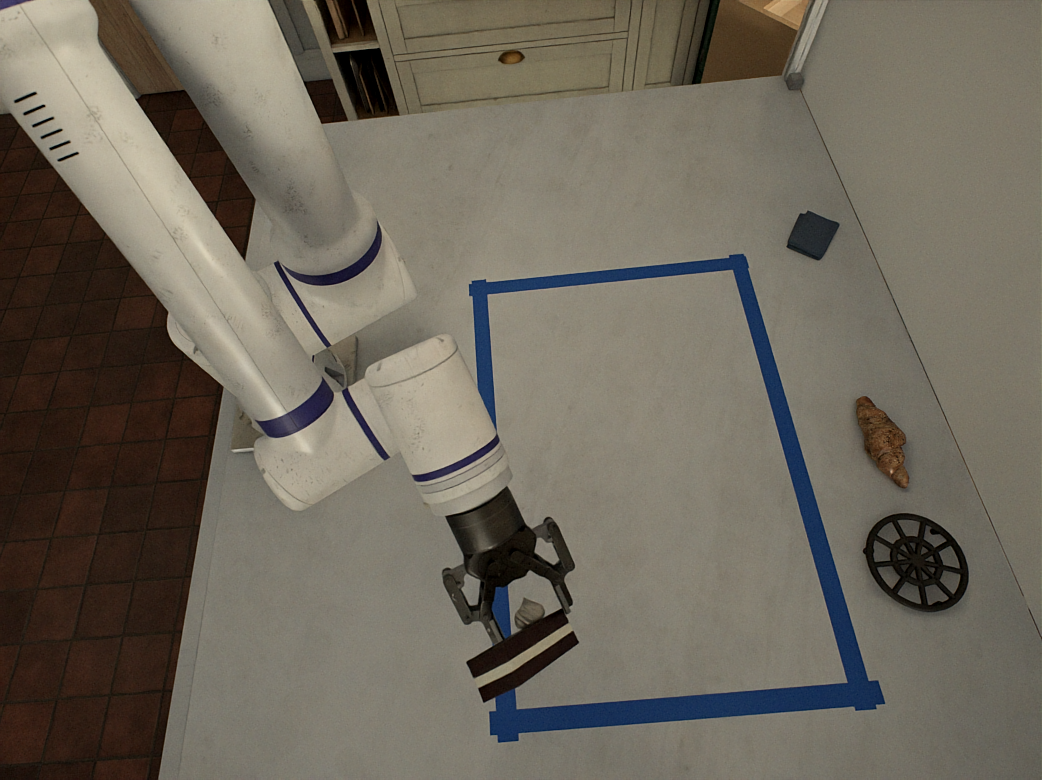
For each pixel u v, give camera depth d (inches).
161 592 71.72
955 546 36.00
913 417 40.71
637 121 55.48
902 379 42.04
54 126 17.97
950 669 33.75
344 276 33.41
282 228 30.70
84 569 73.57
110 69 18.87
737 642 35.08
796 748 32.51
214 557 39.30
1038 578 34.01
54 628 70.55
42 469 80.14
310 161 27.55
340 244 32.25
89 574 73.25
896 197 43.51
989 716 32.61
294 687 35.45
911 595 35.64
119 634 69.79
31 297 93.93
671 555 37.57
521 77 92.59
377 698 34.91
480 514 23.33
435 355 22.25
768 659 34.57
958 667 33.77
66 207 102.59
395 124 57.34
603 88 95.02
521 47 87.82
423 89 93.28
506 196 52.22
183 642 37.10
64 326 90.90
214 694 35.53
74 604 71.69
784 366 43.07
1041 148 31.12
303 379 24.60
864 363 42.79
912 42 40.13
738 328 44.74
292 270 32.98
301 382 24.51
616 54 89.86
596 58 90.57
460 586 24.43
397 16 82.42
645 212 50.43
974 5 34.55
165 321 90.13
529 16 84.04
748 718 33.30
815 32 52.24
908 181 42.00
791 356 43.40
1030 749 31.80
